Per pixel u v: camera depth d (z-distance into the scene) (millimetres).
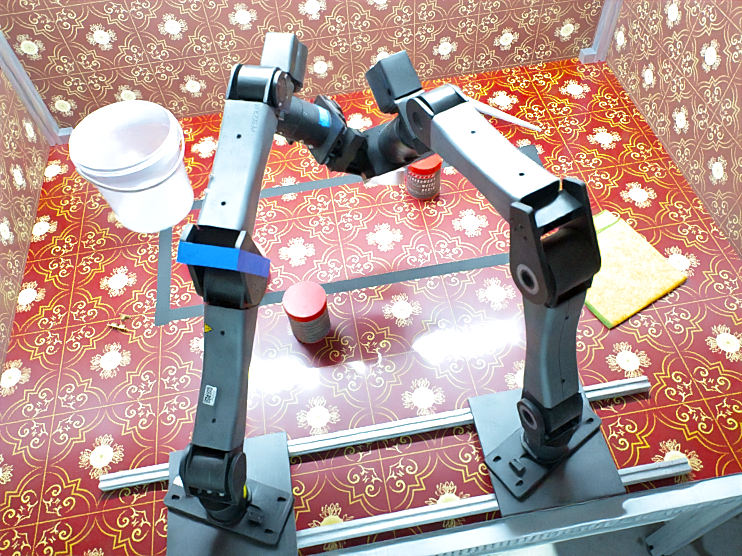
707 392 1000
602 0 1426
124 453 995
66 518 938
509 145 698
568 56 1539
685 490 914
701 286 1122
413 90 820
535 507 883
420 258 1197
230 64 1398
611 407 994
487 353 1065
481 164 683
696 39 1172
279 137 1433
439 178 1259
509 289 1142
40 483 973
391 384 1040
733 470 924
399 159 907
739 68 1071
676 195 1256
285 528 886
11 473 986
